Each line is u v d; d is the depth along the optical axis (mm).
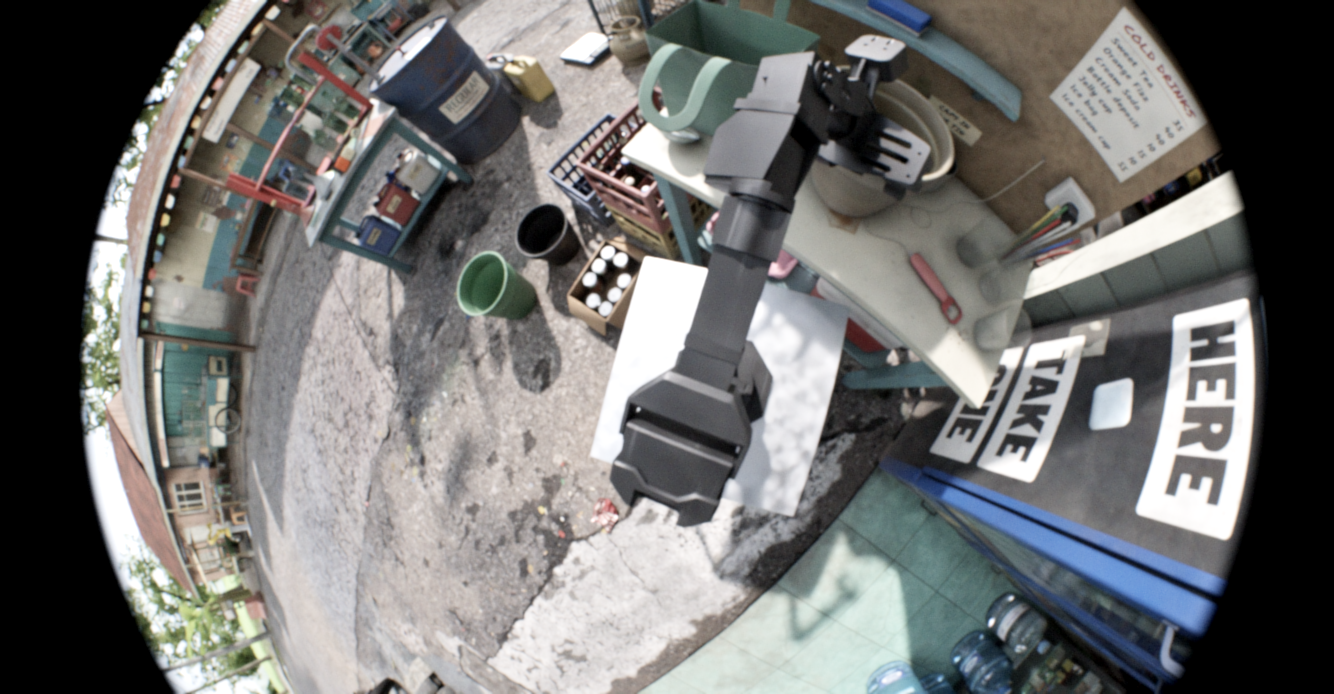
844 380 1239
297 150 2486
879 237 537
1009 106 223
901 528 1192
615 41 1359
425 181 1467
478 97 1270
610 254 1348
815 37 343
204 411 1779
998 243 485
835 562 1233
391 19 2185
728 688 1253
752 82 393
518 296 1353
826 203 546
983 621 1025
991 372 482
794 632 1233
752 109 180
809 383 667
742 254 212
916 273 521
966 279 501
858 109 185
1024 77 188
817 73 149
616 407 729
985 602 1041
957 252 506
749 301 219
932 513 1077
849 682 1146
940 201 515
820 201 559
